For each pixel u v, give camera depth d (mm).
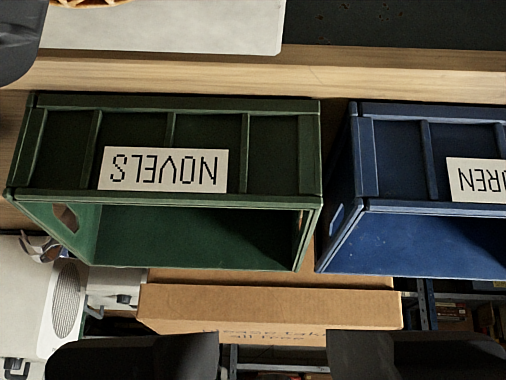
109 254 660
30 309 835
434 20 512
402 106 474
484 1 523
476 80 446
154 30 343
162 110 473
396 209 432
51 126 475
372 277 755
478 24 510
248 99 476
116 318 1802
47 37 354
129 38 352
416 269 654
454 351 118
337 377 174
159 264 654
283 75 449
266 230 672
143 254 660
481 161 450
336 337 173
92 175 453
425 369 116
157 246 664
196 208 687
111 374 123
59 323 911
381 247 665
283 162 456
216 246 664
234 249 662
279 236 669
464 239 673
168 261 656
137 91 481
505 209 432
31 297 843
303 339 908
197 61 440
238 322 734
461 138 470
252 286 754
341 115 509
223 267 652
